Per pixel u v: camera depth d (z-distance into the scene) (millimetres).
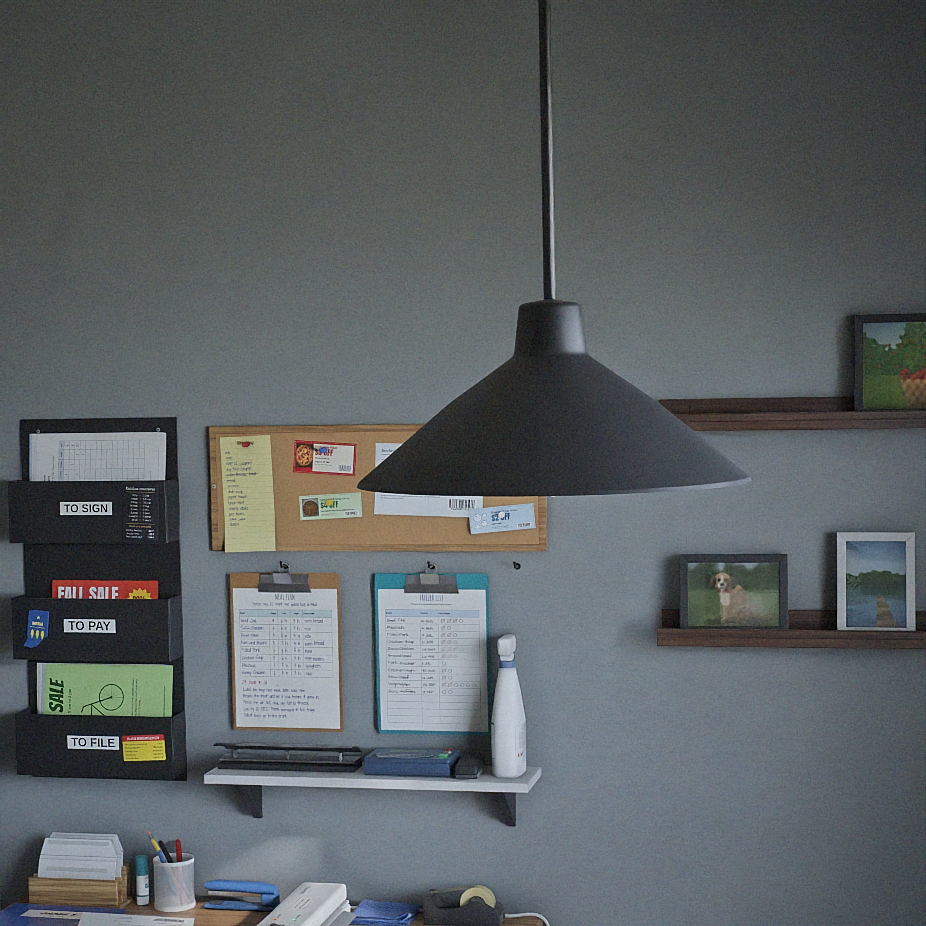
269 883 3769
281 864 3815
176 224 3788
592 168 3605
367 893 3780
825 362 3533
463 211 3662
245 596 3787
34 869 3931
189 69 3764
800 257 3532
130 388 3828
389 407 3715
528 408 1744
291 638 3771
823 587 3556
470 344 3674
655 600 3625
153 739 3778
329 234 3722
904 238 3490
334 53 3699
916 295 3491
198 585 3820
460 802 3729
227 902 3787
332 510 3737
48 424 3865
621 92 3585
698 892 3639
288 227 3739
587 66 3596
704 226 3566
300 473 3747
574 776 3678
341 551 3752
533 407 1743
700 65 3551
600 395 1764
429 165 3672
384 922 3633
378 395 3719
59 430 3861
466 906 3615
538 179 3628
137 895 3816
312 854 3800
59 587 3872
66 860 3827
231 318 3774
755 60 3529
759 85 3530
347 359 3728
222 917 3715
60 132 3829
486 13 3632
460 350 3679
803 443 3550
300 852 3805
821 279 3526
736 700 3603
